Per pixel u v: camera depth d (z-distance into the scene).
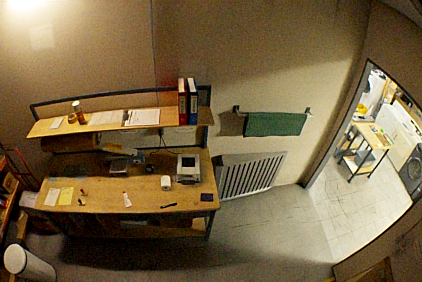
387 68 1.106
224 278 2.054
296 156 2.491
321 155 2.438
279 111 1.966
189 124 1.663
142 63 1.549
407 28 0.626
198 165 1.874
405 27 0.649
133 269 2.129
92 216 2.273
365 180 2.890
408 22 0.568
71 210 1.675
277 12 1.258
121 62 1.522
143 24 1.318
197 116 1.601
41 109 1.726
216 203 1.754
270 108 1.936
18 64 1.340
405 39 0.724
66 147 1.783
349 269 1.623
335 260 2.015
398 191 2.596
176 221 2.184
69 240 2.319
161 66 1.583
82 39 1.329
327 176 3.015
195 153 2.164
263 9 1.250
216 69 1.630
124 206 1.731
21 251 1.493
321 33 1.344
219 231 2.479
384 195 2.599
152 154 2.158
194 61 1.570
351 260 1.632
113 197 1.792
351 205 2.573
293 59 1.554
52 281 1.830
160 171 2.003
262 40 1.442
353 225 2.326
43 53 1.336
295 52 1.504
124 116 1.717
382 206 2.449
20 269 1.359
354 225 2.322
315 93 1.808
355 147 3.228
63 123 1.718
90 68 1.520
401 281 0.722
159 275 2.091
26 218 2.346
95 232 2.231
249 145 2.288
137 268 2.140
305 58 1.539
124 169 1.930
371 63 1.305
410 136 2.463
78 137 1.777
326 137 2.275
